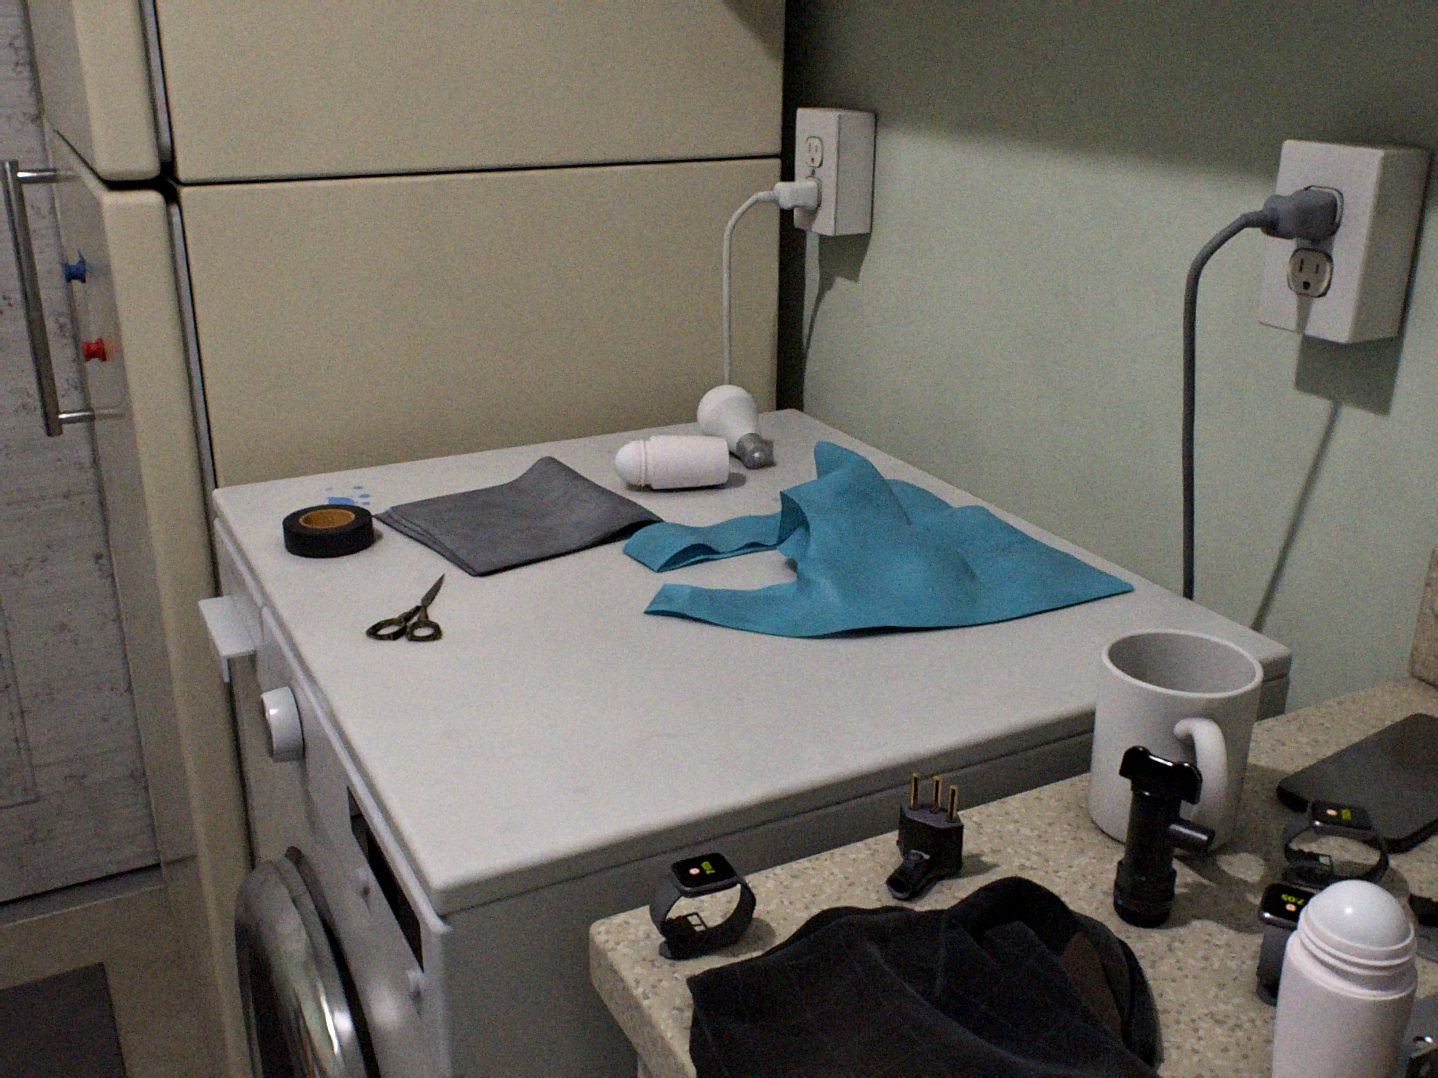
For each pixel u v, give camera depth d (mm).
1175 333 1080
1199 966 641
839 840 795
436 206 1306
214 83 1185
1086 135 1131
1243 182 1000
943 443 1373
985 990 586
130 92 1158
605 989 660
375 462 1359
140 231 1196
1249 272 1008
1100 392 1165
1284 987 549
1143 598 1010
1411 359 903
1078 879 703
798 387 1606
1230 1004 617
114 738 2162
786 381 1628
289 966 977
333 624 958
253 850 1446
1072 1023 566
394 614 974
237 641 1125
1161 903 661
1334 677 998
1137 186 1091
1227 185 1013
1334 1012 528
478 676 887
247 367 1274
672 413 1494
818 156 1395
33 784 2132
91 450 2010
